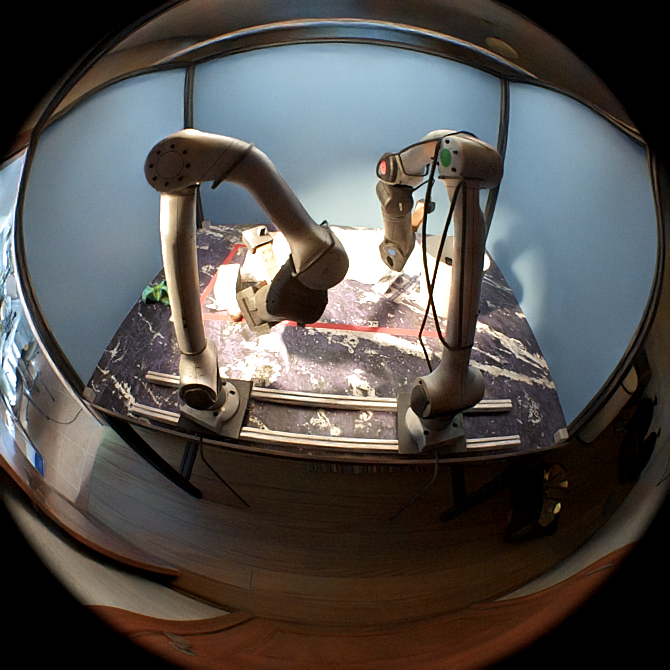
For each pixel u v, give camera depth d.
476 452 0.513
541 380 0.635
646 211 0.154
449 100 0.751
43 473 0.819
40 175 0.199
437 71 0.664
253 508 1.172
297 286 0.393
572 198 0.500
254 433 0.526
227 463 1.329
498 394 0.612
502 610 0.354
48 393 1.397
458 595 0.778
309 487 1.272
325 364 0.672
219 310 0.793
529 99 0.510
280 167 1.013
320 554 1.025
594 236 0.437
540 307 0.724
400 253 0.688
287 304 0.396
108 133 0.440
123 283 0.737
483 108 0.738
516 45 0.478
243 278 0.893
